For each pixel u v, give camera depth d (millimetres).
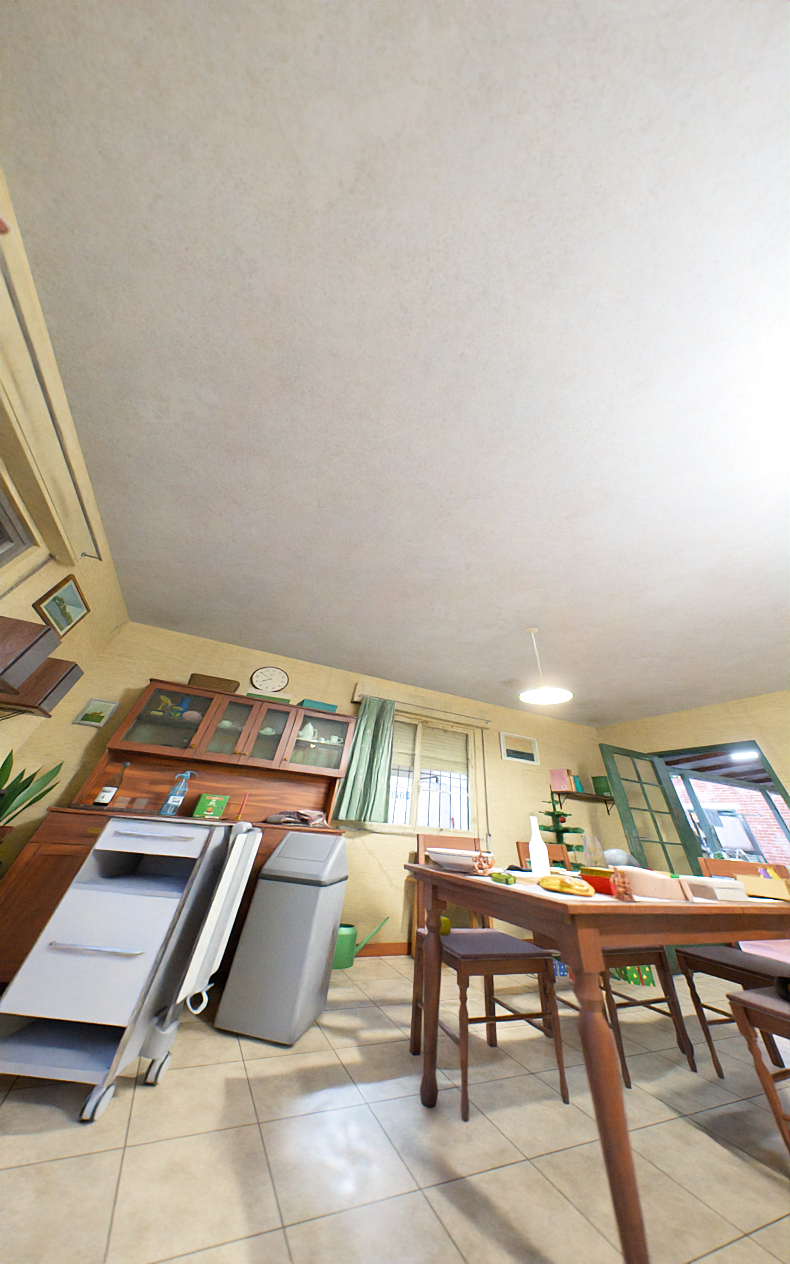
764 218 866
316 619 2755
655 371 1160
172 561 2246
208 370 1258
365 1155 933
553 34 688
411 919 2576
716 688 3328
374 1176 879
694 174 817
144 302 1102
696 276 962
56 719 2414
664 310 1027
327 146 822
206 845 1381
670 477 1485
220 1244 714
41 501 1405
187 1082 1130
